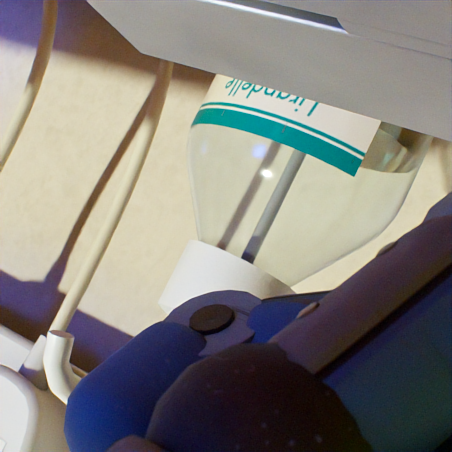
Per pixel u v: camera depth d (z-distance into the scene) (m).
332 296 0.085
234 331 0.112
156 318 0.398
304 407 0.075
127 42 0.470
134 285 0.411
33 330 0.430
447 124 0.176
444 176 0.356
